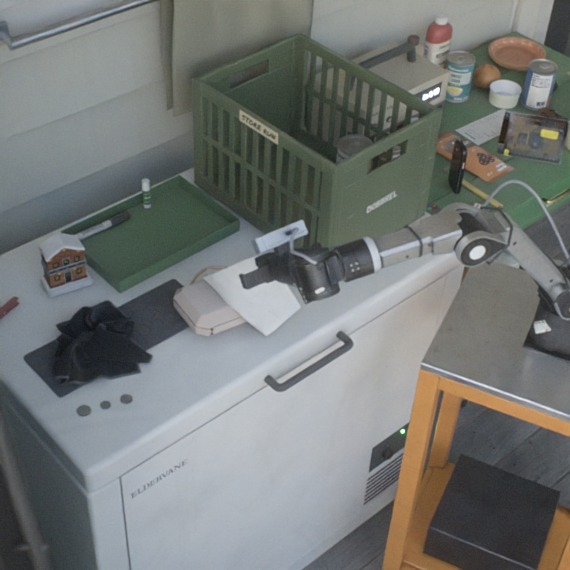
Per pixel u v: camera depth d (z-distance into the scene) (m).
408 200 2.063
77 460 1.646
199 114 2.058
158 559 1.938
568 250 3.425
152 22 2.112
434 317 2.187
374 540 2.545
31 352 1.811
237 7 2.120
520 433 2.822
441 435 2.377
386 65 2.492
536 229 3.503
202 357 1.825
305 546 2.376
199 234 2.076
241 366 1.812
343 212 1.912
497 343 1.874
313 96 2.234
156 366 1.804
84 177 2.217
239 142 2.218
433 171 2.459
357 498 2.432
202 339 1.859
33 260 2.003
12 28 1.878
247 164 2.013
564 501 2.656
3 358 1.804
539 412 1.778
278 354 1.839
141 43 2.119
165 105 2.260
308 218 2.111
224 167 2.226
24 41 1.831
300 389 1.958
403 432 2.399
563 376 1.818
